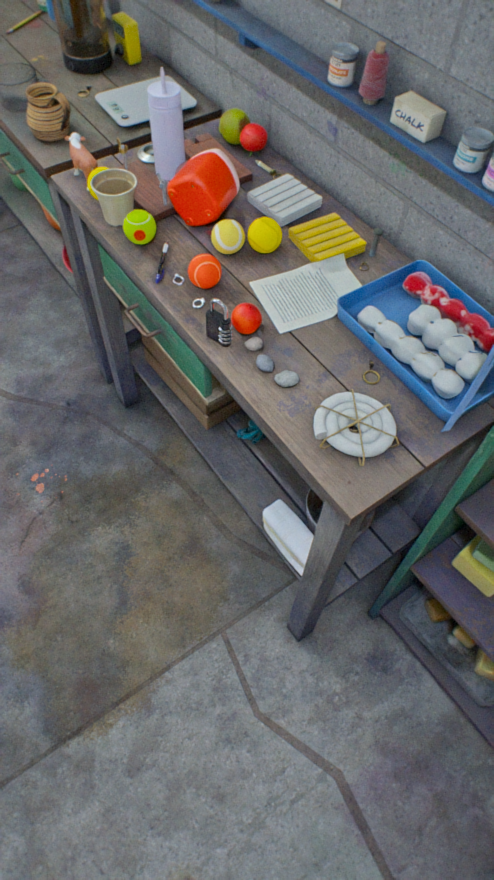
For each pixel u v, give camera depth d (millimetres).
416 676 1581
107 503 1835
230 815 1395
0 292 2326
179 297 1153
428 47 981
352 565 1535
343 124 1224
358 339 1106
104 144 1433
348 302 1131
